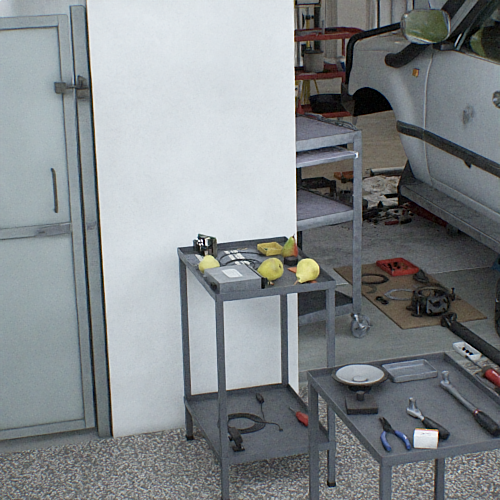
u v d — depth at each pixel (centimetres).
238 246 500.5
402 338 619.8
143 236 499.3
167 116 488.2
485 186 632.1
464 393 358.7
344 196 846.4
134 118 484.8
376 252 754.9
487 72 623.9
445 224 792.6
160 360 516.4
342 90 834.3
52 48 472.1
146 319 509.6
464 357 593.7
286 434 481.4
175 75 484.5
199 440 515.7
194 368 521.7
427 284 692.7
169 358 517.2
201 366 522.3
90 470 492.5
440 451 320.8
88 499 470.0
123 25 473.5
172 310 511.6
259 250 494.1
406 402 353.8
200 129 493.4
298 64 1281.8
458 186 666.6
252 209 509.0
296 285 446.3
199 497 469.4
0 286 492.4
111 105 480.8
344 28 1084.7
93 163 486.9
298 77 1037.8
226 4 482.3
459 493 467.6
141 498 469.7
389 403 353.4
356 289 610.6
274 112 500.0
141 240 499.5
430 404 352.1
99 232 498.7
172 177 495.7
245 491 473.0
